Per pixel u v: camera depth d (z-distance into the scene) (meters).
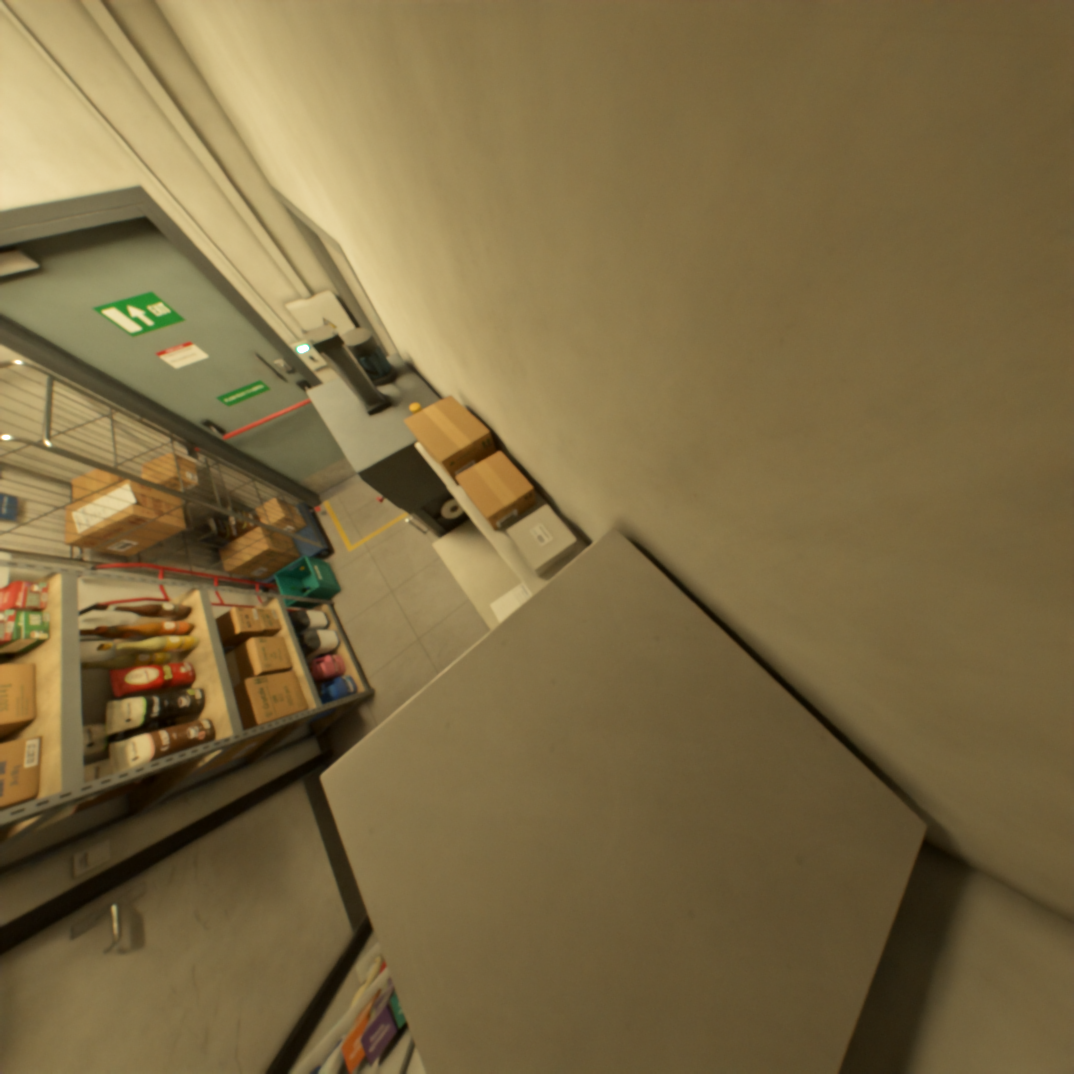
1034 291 0.117
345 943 1.341
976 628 0.208
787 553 0.303
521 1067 0.272
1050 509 0.148
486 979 0.298
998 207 0.112
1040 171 0.102
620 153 0.199
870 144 0.125
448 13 0.229
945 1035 0.307
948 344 0.142
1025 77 0.095
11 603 0.899
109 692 1.199
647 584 0.510
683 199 0.188
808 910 0.324
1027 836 0.282
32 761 0.749
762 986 0.297
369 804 0.365
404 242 0.570
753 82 0.138
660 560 0.555
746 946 0.311
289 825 1.470
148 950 0.916
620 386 0.345
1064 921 0.309
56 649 0.897
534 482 0.926
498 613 1.495
